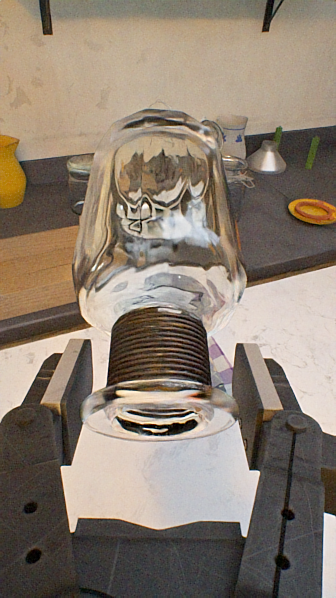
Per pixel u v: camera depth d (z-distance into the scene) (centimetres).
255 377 11.9
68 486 51.9
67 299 79.1
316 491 7.6
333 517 50.4
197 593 6.4
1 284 83.0
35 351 68.9
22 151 114.1
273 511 7.1
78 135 117.6
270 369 13.0
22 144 113.0
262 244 99.9
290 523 6.9
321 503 7.3
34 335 78.0
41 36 99.5
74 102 111.7
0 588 5.9
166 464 54.7
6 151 99.2
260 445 10.9
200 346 13.2
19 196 107.1
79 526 7.5
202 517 49.7
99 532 7.4
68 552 6.4
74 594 5.6
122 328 13.4
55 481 7.6
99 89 112.3
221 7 112.0
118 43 107.2
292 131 145.5
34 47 100.3
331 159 145.2
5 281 83.8
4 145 104.8
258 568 6.2
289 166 138.5
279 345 72.5
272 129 143.4
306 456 9.0
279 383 12.3
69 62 105.3
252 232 104.1
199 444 57.1
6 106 105.7
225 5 112.1
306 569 6.2
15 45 98.5
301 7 121.0
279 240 101.7
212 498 51.5
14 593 5.8
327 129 151.1
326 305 81.5
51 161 117.3
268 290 84.4
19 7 94.3
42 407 10.3
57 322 78.3
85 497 50.9
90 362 14.1
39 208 108.7
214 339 70.8
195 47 115.7
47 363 13.0
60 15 98.4
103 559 6.9
